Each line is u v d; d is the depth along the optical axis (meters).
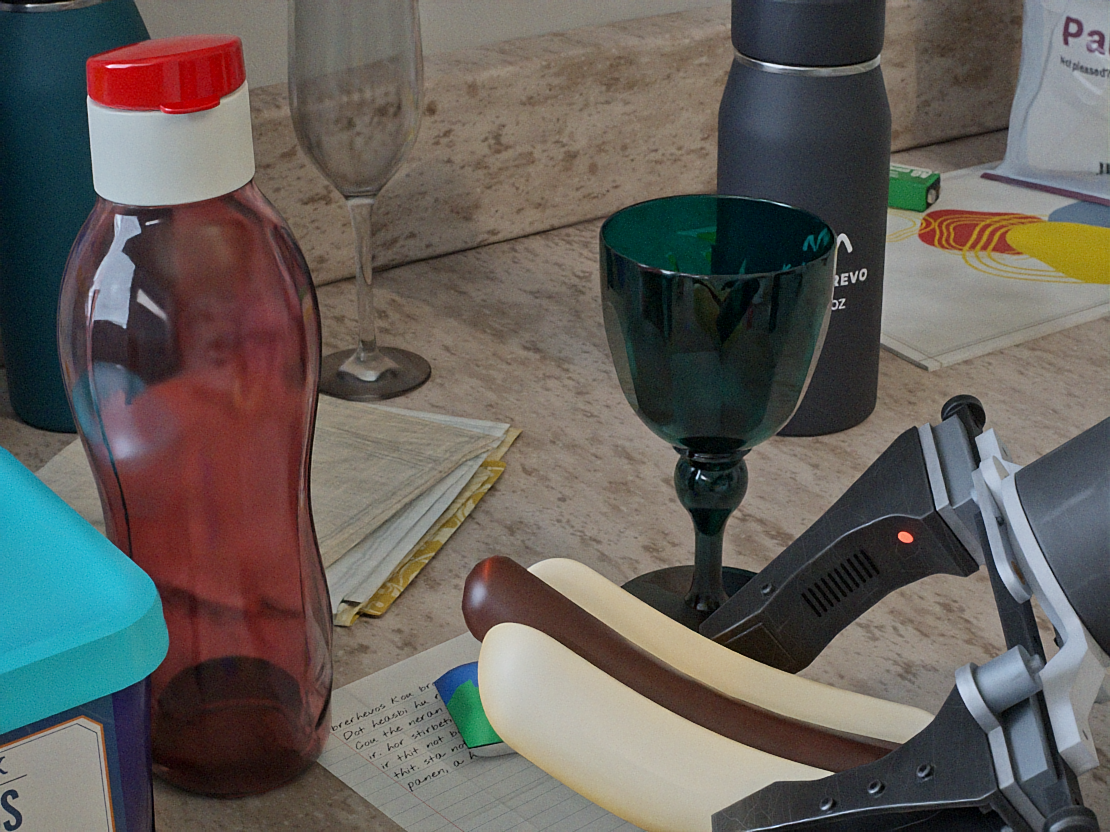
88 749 0.538
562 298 1.015
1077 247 1.074
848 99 0.810
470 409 0.899
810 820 0.484
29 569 0.559
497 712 0.523
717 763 0.517
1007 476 0.524
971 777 0.457
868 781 0.480
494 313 0.998
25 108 0.812
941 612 0.739
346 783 0.645
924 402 0.903
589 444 0.867
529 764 0.655
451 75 1.028
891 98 1.203
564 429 0.880
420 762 0.656
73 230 0.836
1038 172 1.157
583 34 1.096
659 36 1.094
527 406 0.901
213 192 0.557
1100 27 1.082
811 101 0.808
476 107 1.041
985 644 0.719
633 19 1.126
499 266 1.055
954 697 0.482
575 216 1.103
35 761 0.527
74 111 0.814
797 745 0.533
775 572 0.569
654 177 1.124
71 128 0.817
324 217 1.014
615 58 1.079
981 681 0.464
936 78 1.218
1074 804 0.443
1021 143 1.148
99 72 0.543
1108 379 0.925
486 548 0.786
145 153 0.547
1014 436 0.871
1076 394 0.910
